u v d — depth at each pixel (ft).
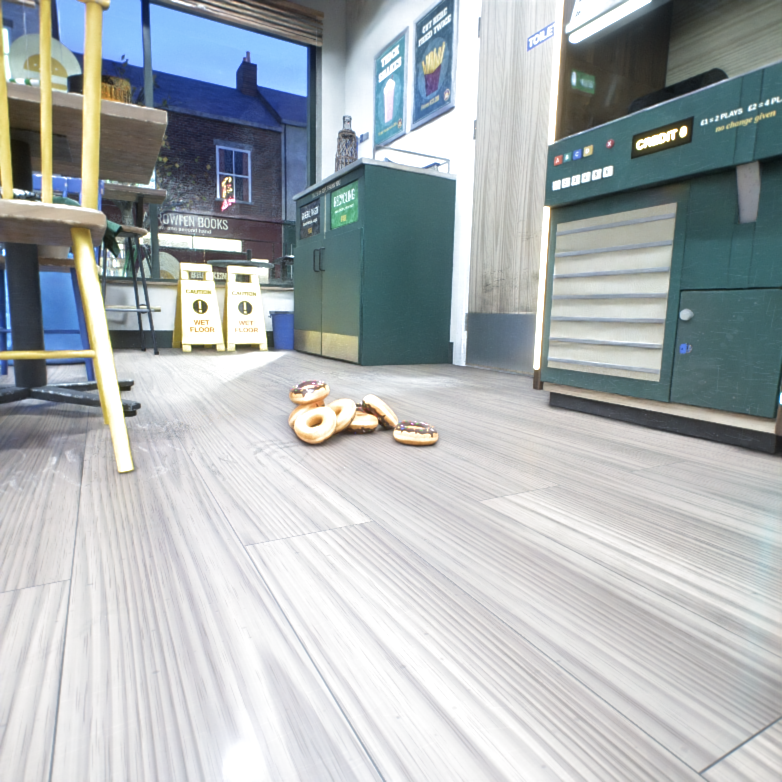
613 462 3.426
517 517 2.447
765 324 3.629
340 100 13.691
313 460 3.308
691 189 4.038
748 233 3.701
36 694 1.262
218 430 4.069
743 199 3.737
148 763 1.078
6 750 1.101
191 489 2.722
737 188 3.750
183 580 1.808
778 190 3.526
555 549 2.119
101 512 2.389
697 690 1.329
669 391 4.279
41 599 1.670
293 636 1.511
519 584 1.835
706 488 2.938
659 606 1.715
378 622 1.589
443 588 1.796
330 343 10.345
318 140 13.793
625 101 5.580
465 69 9.326
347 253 9.448
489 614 1.646
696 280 4.039
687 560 2.049
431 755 1.114
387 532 2.245
